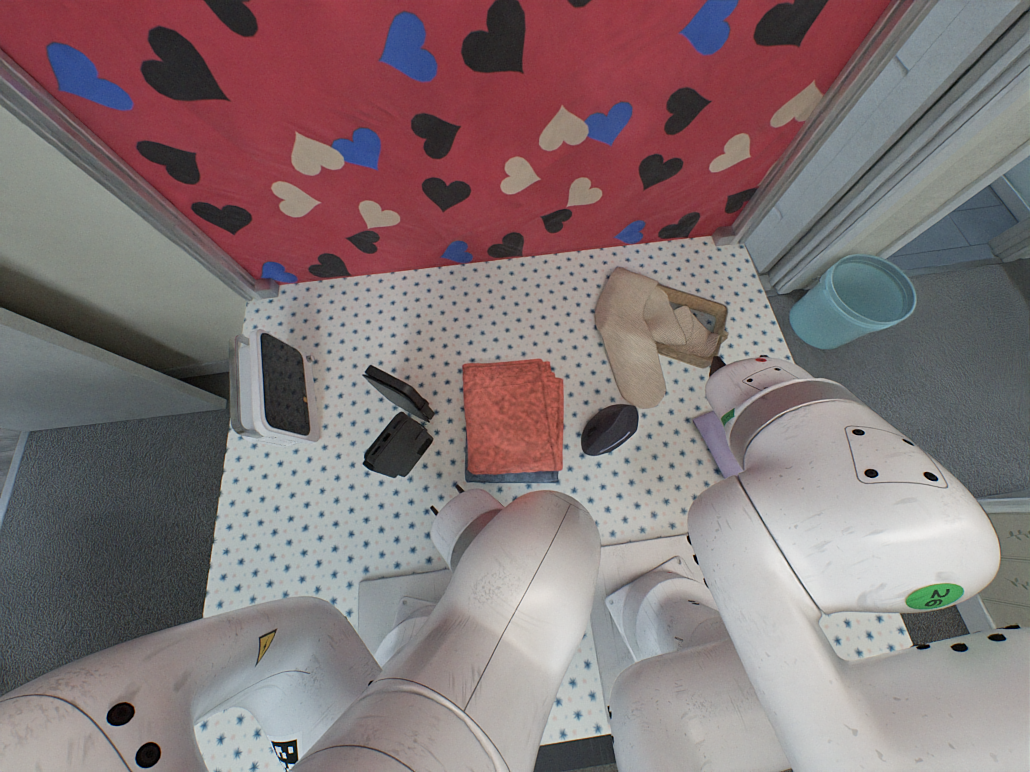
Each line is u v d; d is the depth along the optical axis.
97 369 1.160
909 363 1.652
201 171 0.511
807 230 1.552
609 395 0.662
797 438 0.206
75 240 0.937
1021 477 1.481
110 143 0.463
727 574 0.190
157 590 1.365
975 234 1.893
